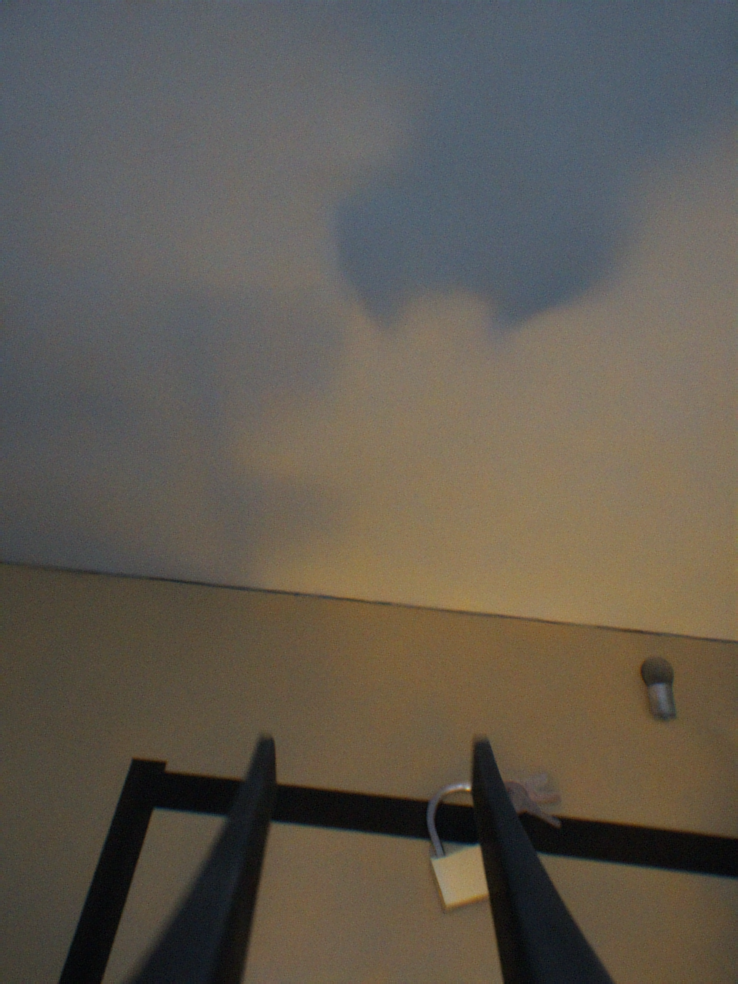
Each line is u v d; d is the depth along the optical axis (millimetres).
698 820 492
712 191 314
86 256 380
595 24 274
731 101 287
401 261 358
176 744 526
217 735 530
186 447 485
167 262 376
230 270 375
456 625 588
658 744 525
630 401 407
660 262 342
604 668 563
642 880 468
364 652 572
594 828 488
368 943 446
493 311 373
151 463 502
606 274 350
